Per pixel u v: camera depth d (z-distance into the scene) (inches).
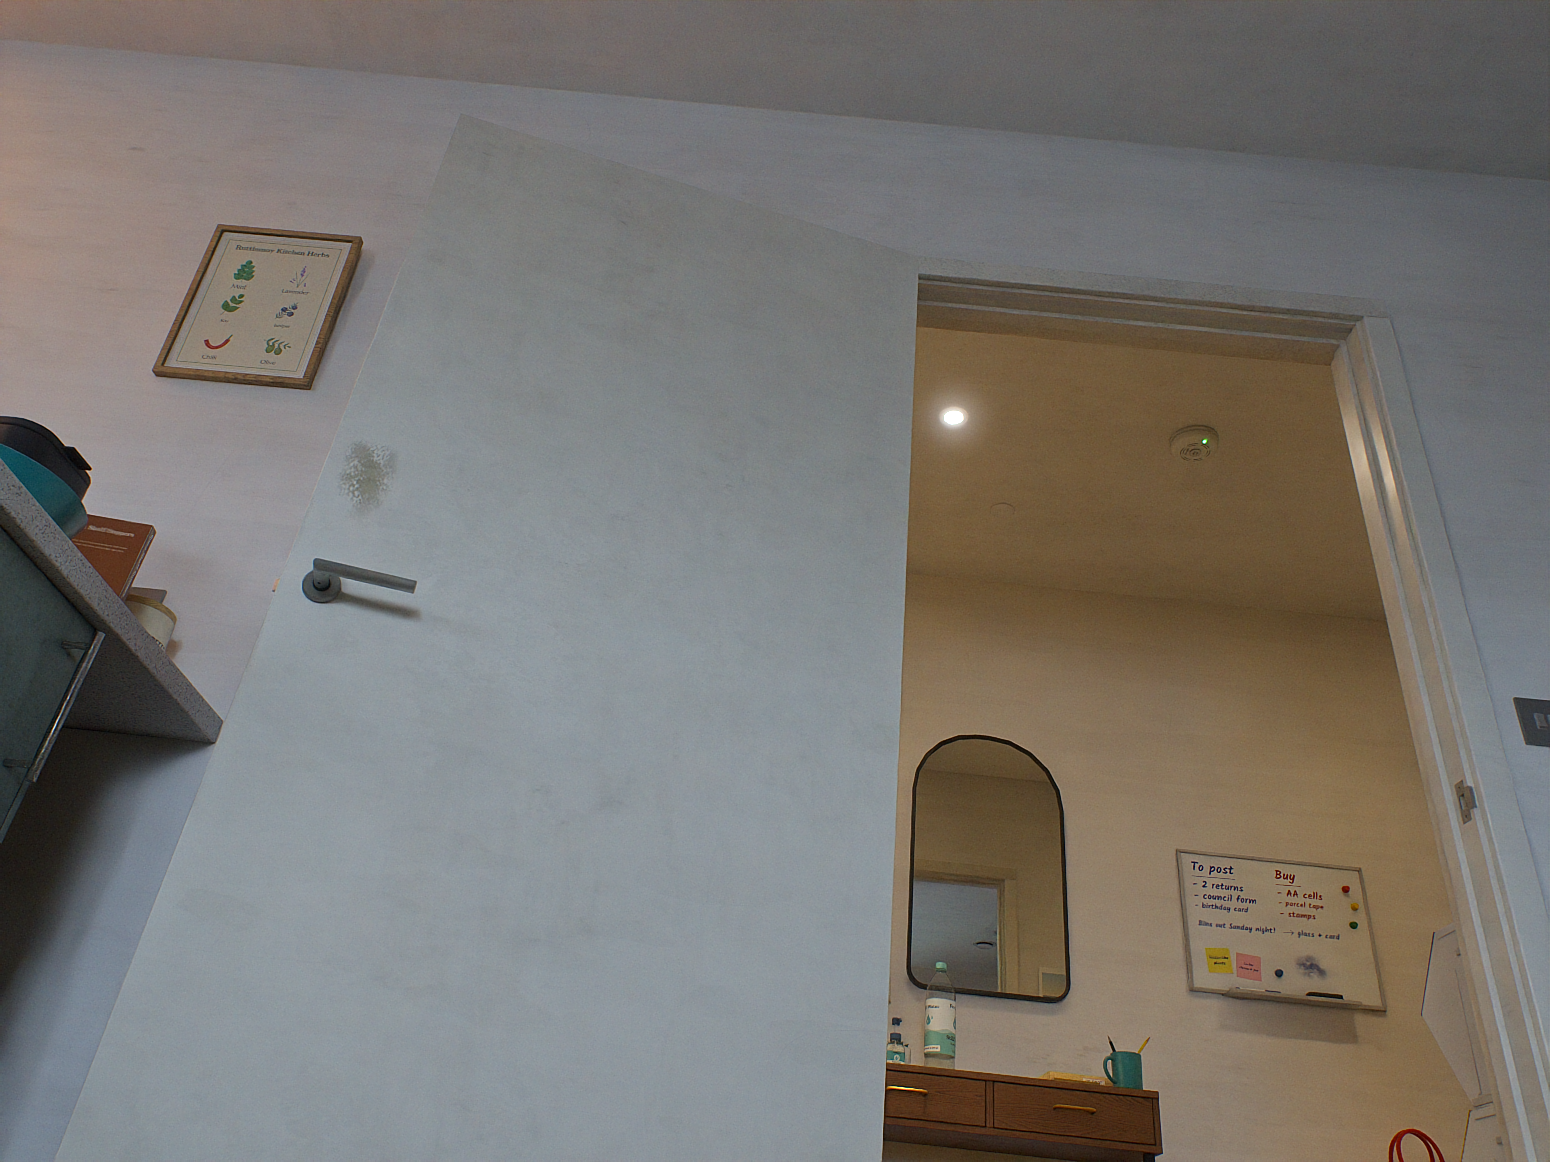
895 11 98.45
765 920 62.31
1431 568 81.44
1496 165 105.36
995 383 135.36
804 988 61.10
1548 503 85.87
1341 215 102.50
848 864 65.34
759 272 87.00
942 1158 129.01
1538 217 103.36
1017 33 99.08
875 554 76.92
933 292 96.61
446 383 73.55
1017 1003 138.31
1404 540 84.09
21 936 65.05
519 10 101.60
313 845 57.41
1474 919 70.60
